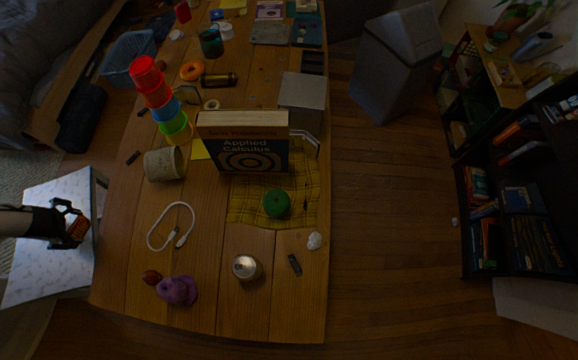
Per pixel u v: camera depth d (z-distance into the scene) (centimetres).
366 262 142.8
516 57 112.5
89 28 170.4
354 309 133.6
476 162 150.7
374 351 124.0
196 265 71.6
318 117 75.3
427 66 126.7
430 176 161.0
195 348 125.0
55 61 151.1
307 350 125.8
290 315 67.0
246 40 102.8
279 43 99.4
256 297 68.7
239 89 92.7
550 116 85.1
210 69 96.8
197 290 69.1
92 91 165.9
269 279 70.5
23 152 168.3
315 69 95.8
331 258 143.9
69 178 86.6
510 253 98.9
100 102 173.9
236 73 95.6
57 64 152.7
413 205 154.2
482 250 122.9
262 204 77.8
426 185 158.7
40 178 161.8
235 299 68.4
